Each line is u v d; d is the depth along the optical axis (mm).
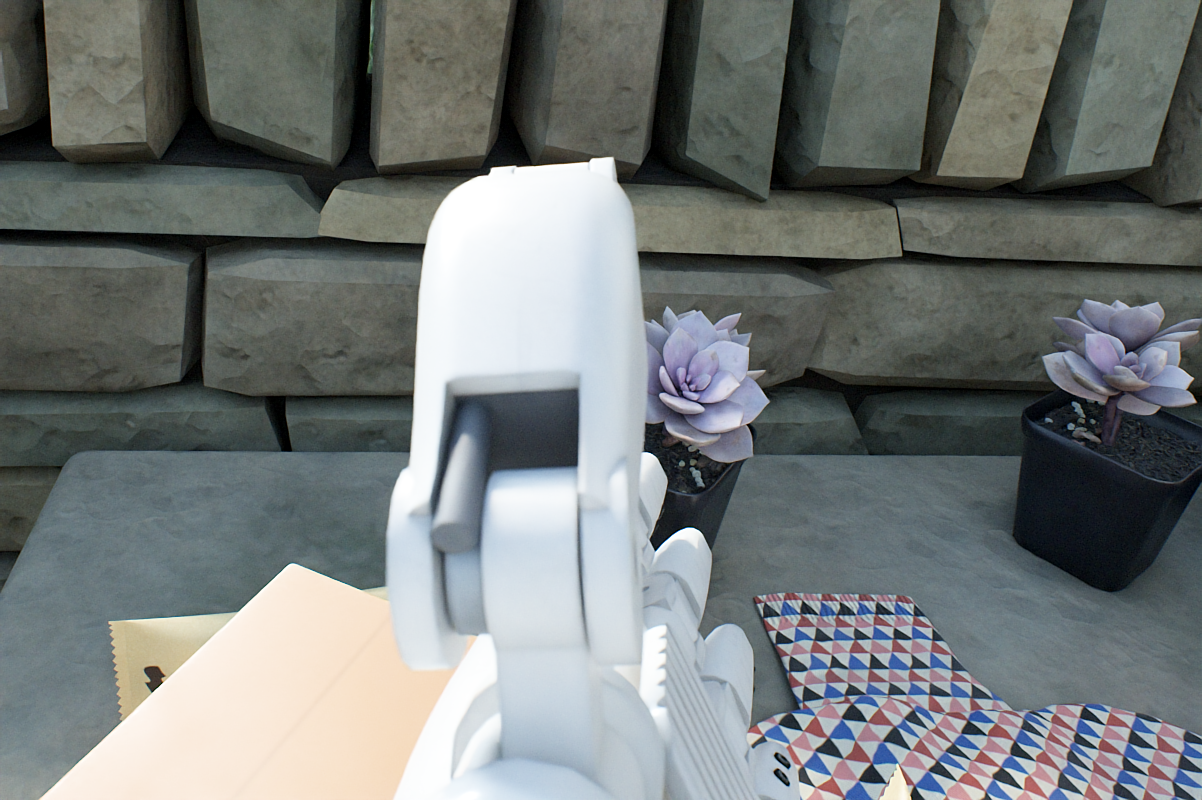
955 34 544
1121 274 603
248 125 525
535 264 89
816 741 381
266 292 527
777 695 408
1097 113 549
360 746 185
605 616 72
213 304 534
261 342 540
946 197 589
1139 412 467
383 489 511
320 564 458
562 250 89
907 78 531
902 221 579
